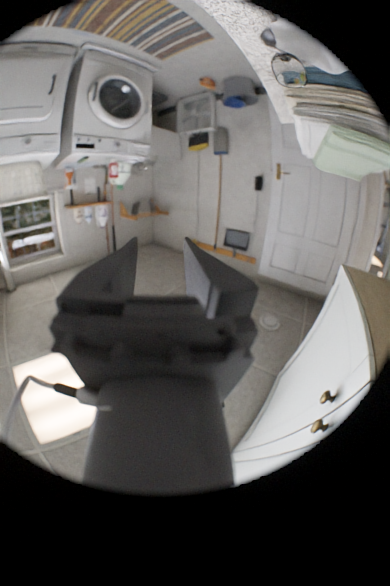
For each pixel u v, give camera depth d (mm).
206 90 1416
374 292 193
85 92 801
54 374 653
